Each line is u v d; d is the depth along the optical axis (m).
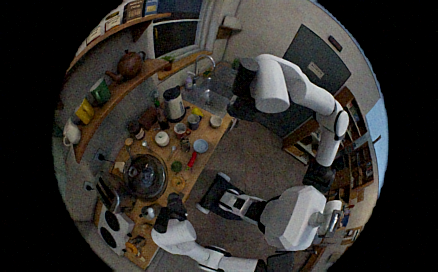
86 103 0.135
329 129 0.203
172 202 0.327
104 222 0.216
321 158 0.267
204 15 0.530
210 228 1.146
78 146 0.125
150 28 0.246
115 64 0.236
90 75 0.122
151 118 0.645
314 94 0.153
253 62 0.146
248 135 1.956
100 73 0.178
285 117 1.702
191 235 0.184
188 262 0.579
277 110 0.183
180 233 0.178
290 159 1.940
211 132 0.780
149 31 0.260
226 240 1.083
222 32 0.804
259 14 0.546
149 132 0.673
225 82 1.111
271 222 0.296
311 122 1.333
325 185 0.264
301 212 0.222
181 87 0.934
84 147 0.148
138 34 0.194
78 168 0.161
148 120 0.632
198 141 0.719
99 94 0.179
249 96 0.223
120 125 0.483
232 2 0.410
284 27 0.564
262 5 0.392
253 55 1.128
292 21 0.420
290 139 1.827
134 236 0.317
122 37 0.151
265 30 0.732
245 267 0.164
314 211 0.208
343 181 1.341
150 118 0.642
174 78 0.773
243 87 0.197
